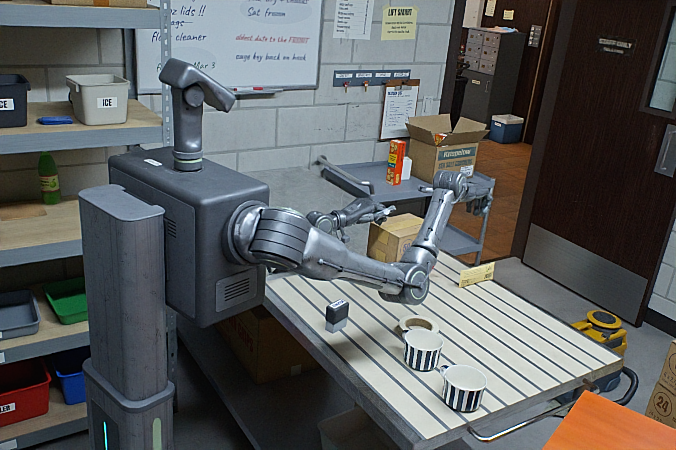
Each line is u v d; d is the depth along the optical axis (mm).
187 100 1277
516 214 5375
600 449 988
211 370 2596
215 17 2636
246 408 2394
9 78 2104
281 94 2951
